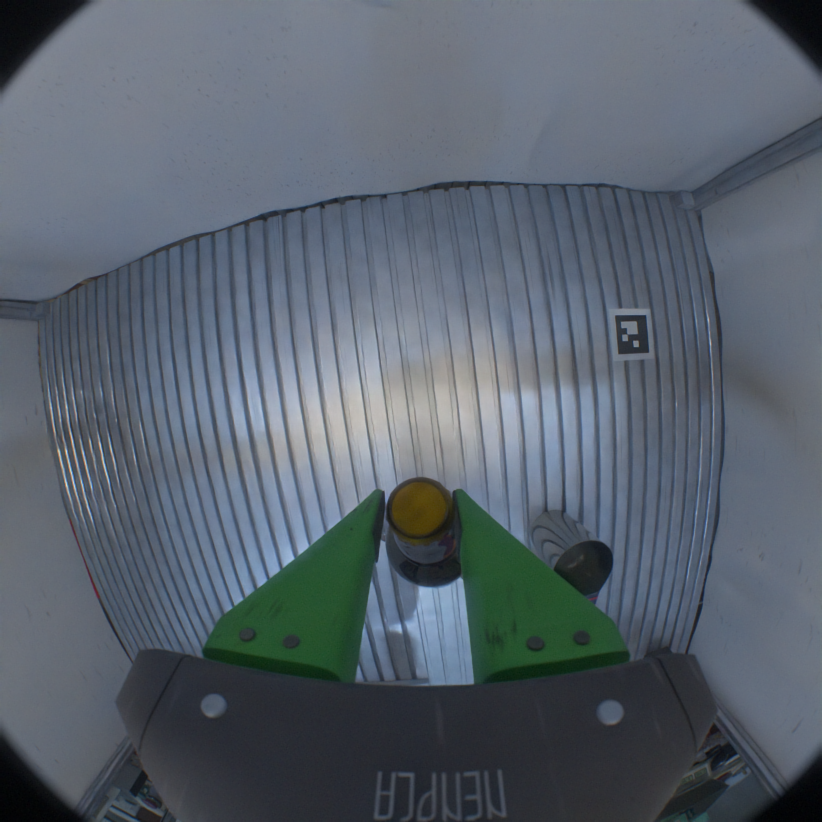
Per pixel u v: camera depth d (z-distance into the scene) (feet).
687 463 1.885
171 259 1.716
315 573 0.349
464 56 0.775
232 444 1.849
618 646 0.237
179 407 1.831
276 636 0.259
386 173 1.476
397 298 1.800
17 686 0.920
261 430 1.838
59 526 1.807
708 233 1.657
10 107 0.323
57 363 1.777
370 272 1.782
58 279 1.532
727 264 1.593
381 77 0.829
